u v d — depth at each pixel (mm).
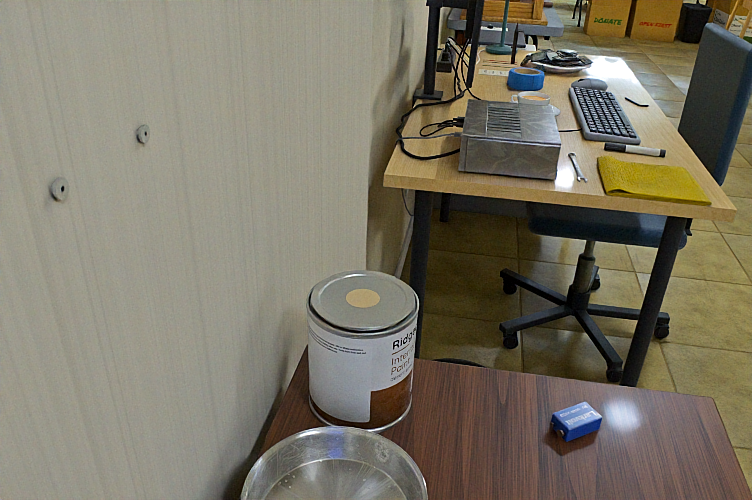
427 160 1384
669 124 1680
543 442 616
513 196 1281
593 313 2065
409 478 537
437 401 664
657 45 6630
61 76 284
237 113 502
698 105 1764
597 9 6845
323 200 837
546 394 677
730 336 2095
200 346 482
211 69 444
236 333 559
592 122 1586
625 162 1393
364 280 633
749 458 1621
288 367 754
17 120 259
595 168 1375
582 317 2014
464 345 2016
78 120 301
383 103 1527
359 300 600
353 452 573
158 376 416
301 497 537
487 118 1387
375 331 599
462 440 616
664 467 591
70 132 296
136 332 381
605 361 1964
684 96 4818
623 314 2047
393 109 1718
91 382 337
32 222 276
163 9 367
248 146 536
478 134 1286
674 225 1313
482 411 652
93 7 301
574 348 2018
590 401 669
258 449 666
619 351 2010
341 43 835
